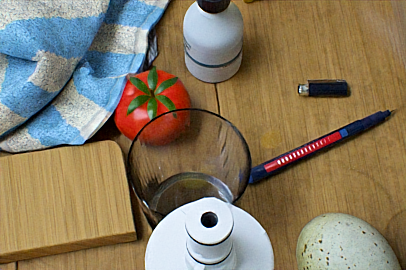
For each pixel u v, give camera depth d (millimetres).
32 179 763
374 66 824
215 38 765
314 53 829
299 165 787
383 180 781
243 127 801
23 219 749
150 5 840
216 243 449
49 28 758
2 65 786
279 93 814
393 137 796
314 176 782
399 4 820
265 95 813
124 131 769
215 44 767
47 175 764
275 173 784
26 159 770
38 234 744
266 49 831
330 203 773
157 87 770
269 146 794
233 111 807
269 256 494
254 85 817
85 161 769
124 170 766
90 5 799
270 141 795
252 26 840
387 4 849
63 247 747
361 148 792
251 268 492
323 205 772
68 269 751
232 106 809
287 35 837
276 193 777
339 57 827
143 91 766
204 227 449
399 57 827
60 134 771
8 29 742
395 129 799
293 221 767
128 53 820
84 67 780
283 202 773
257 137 797
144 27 820
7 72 778
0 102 749
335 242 693
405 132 798
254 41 834
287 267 751
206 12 754
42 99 757
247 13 846
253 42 834
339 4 849
